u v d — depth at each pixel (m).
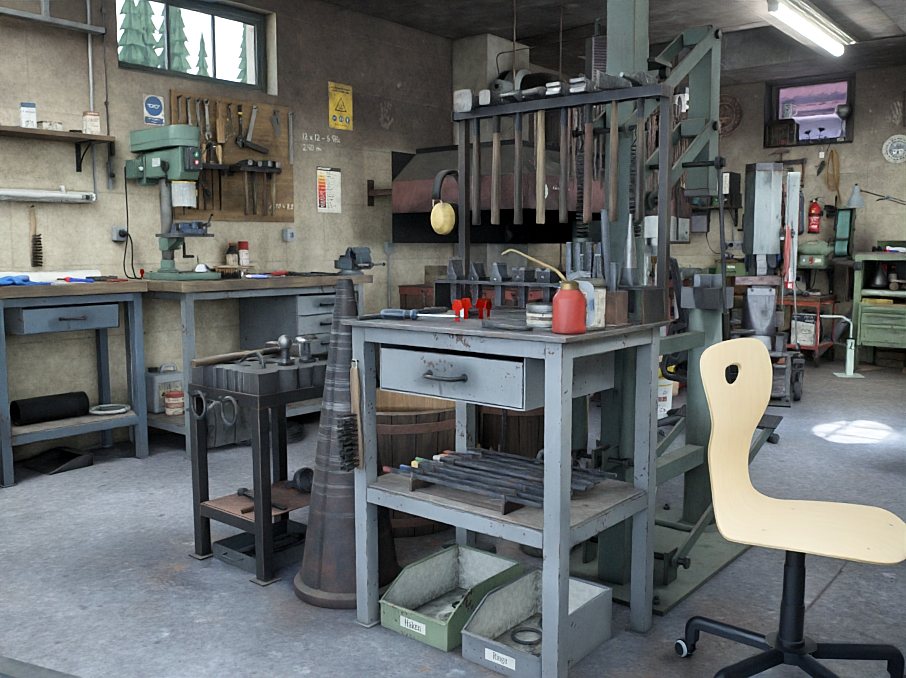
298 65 5.219
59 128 3.963
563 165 2.278
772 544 1.741
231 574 2.644
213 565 2.719
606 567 2.542
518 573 2.368
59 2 4.043
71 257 4.185
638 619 2.230
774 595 2.472
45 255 4.082
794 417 5.063
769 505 2.036
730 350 1.953
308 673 2.026
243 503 2.753
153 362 4.583
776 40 7.120
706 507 2.991
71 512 3.259
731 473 1.986
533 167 4.886
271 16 5.083
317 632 2.245
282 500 2.786
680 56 7.682
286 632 2.244
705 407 2.951
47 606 2.398
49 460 4.041
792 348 7.749
